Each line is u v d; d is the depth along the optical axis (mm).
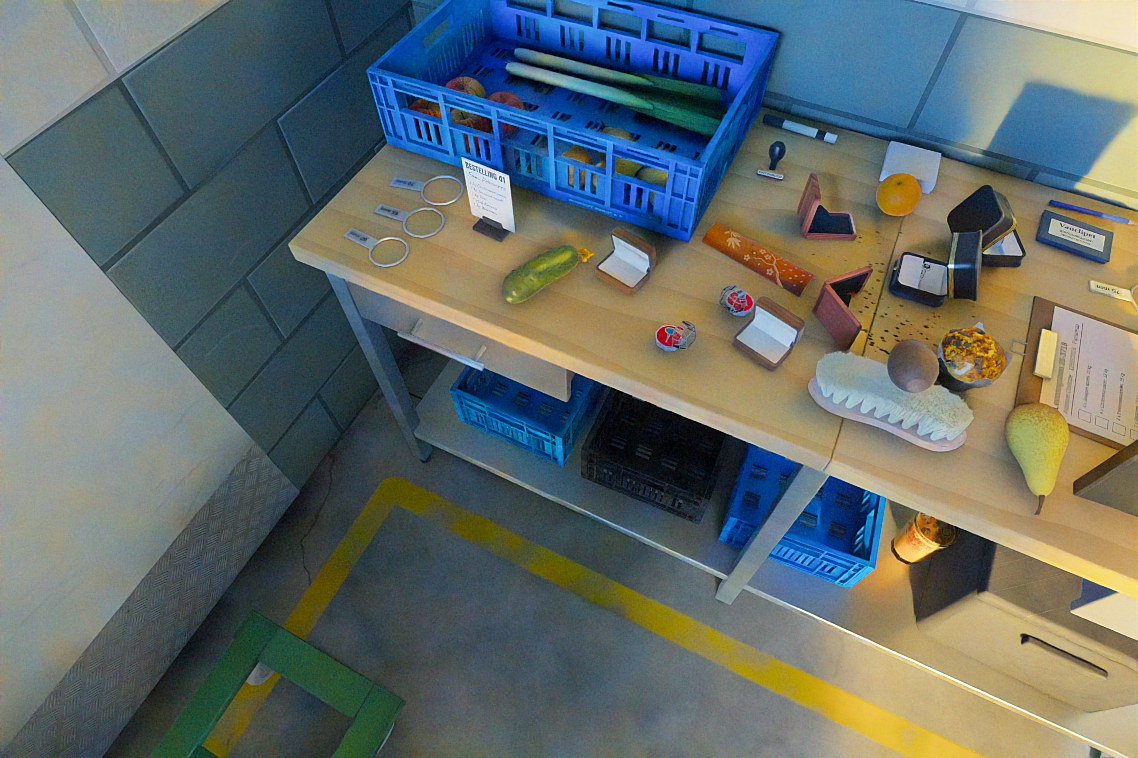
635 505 1547
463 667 1543
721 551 1482
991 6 984
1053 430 804
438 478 1811
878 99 1172
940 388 845
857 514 1505
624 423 1654
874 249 1063
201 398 1339
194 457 1382
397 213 1125
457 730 1470
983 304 997
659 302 1011
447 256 1072
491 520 1742
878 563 1459
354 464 1839
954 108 1123
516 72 1308
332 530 1734
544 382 1114
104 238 1025
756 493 1544
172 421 1291
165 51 1002
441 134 1151
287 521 1749
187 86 1058
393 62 1137
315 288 1542
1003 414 891
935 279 1000
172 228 1132
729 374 936
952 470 848
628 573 1658
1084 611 906
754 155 1196
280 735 1469
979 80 1071
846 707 1478
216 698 1370
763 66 1111
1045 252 1054
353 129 1457
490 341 1089
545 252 1012
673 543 1494
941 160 1181
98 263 1032
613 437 1633
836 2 1081
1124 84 979
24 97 850
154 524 1345
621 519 1528
